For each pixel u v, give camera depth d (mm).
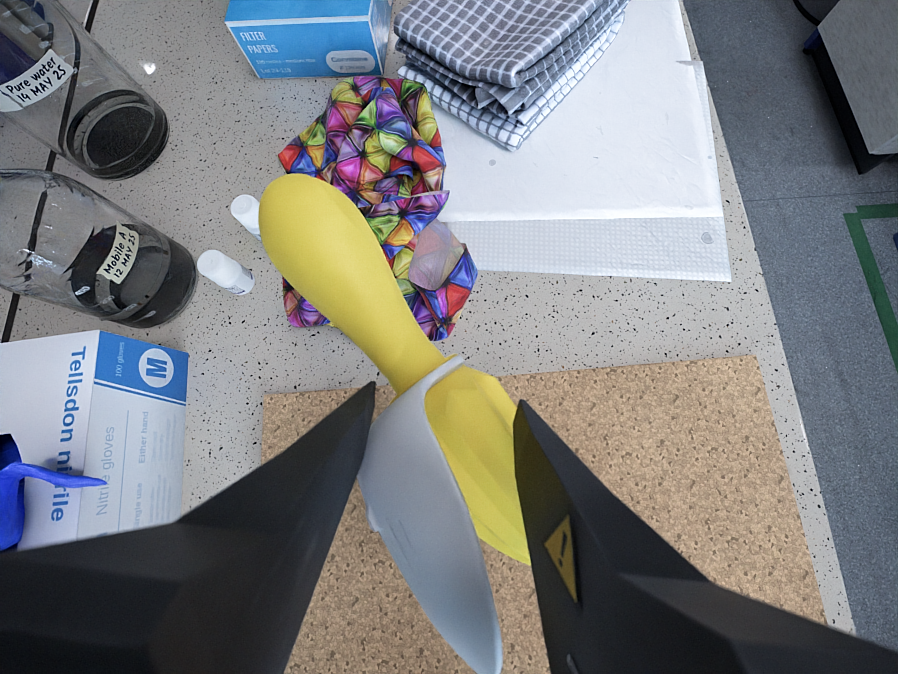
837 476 1057
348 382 317
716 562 262
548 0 314
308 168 371
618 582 61
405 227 317
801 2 1453
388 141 329
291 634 78
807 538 264
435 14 330
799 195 1277
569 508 77
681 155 346
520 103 315
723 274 316
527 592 266
